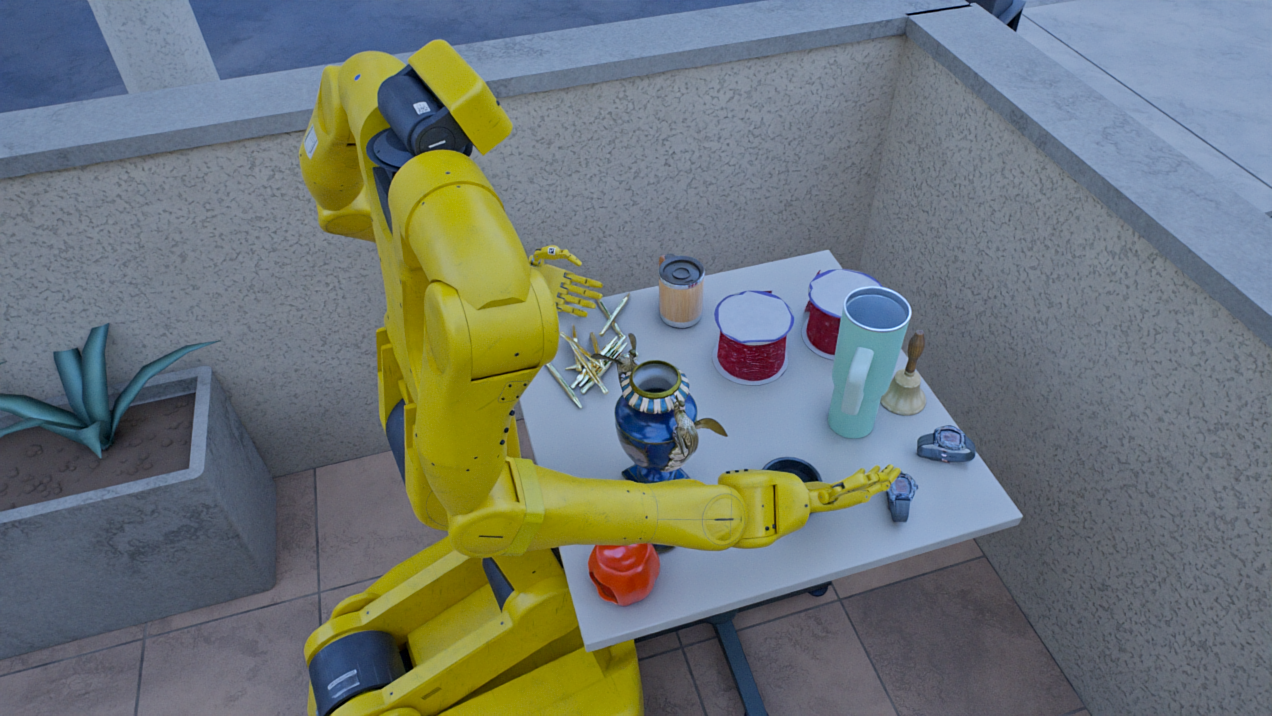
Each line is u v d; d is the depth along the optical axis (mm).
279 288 1920
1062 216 1592
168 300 1857
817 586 2029
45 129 1607
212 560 1940
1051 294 1671
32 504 1762
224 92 1697
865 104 2055
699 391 1509
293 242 1851
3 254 1677
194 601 2021
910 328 2238
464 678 1470
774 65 1906
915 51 1934
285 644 1982
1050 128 1564
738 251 2262
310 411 2199
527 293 770
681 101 1898
